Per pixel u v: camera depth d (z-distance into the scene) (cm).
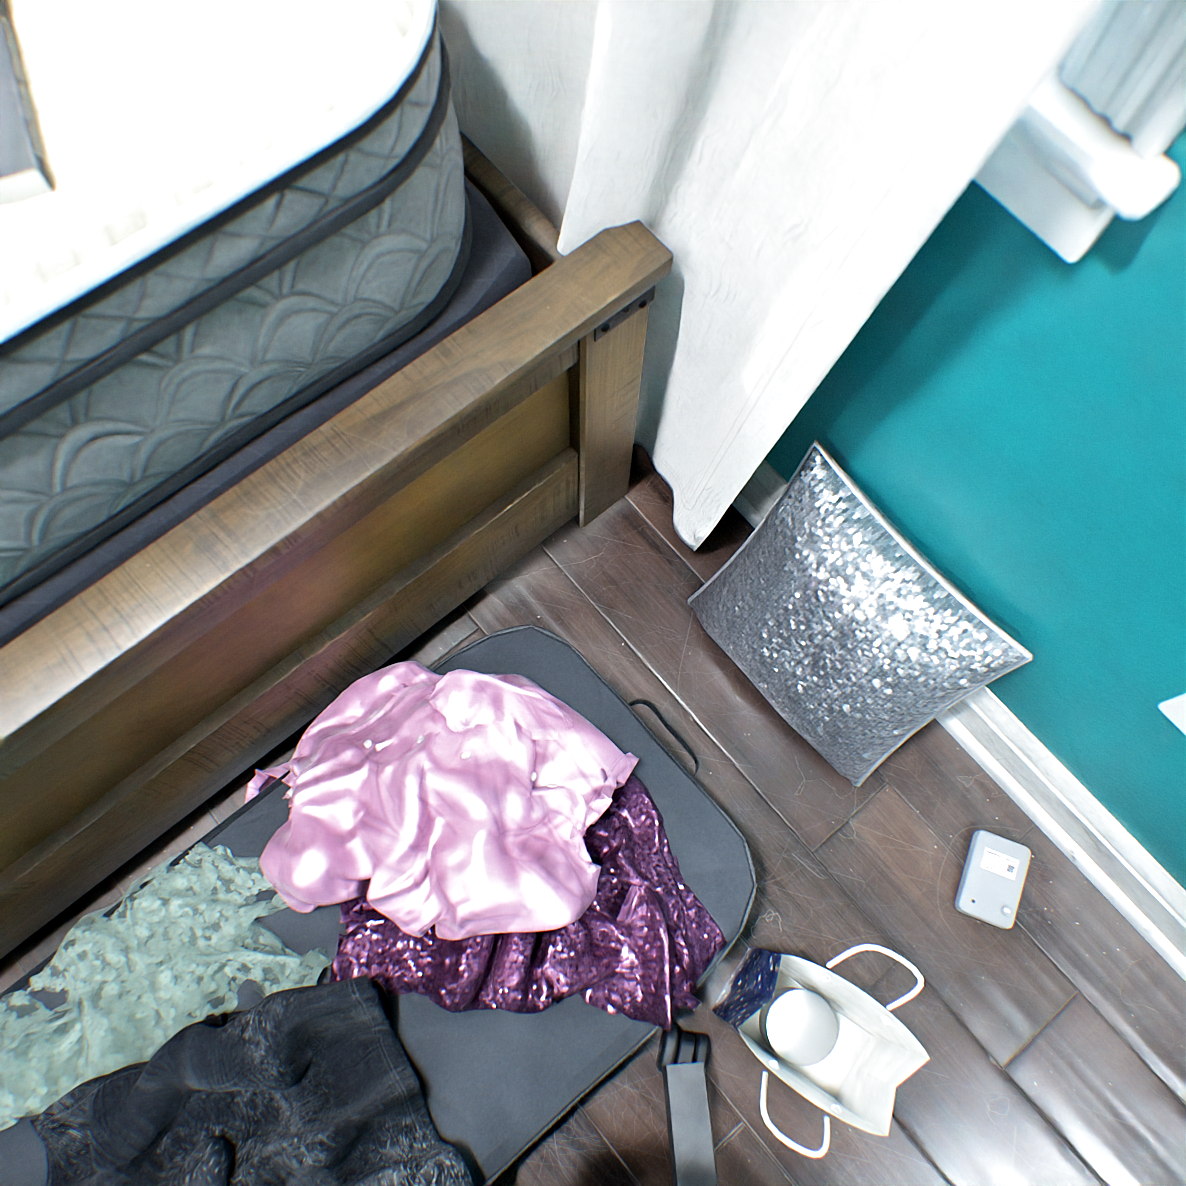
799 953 114.7
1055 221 62.7
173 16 59.5
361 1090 94.5
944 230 73.2
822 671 108.1
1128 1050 112.5
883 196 59.6
